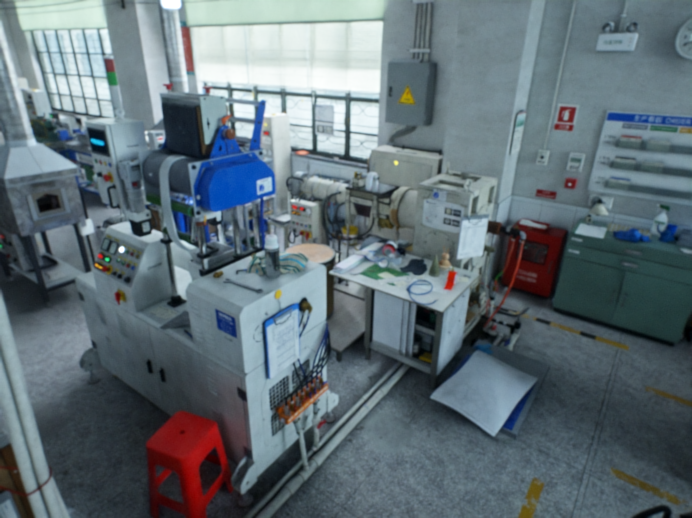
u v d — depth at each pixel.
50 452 2.604
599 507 2.335
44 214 3.798
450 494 2.386
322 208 4.089
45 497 1.129
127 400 2.995
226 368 2.122
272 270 2.146
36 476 1.099
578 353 3.543
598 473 2.525
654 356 3.526
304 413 2.554
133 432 2.744
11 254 3.940
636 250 3.531
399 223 3.710
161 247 2.542
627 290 3.664
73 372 3.249
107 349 2.970
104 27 7.504
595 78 3.709
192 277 2.597
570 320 3.988
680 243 3.525
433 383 3.106
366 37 4.827
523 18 3.543
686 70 3.363
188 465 2.036
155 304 2.603
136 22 6.414
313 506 2.311
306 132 5.844
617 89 3.646
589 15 3.597
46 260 4.563
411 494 2.382
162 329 2.392
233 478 2.254
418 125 4.578
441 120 4.602
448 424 2.837
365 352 3.510
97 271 2.656
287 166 5.981
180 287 2.795
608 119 3.734
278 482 2.388
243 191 2.235
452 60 4.341
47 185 3.763
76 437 2.706
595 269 3.756
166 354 2.460
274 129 5.616
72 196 3.943
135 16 6.383
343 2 4.787
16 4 9.003
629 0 3.425
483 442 2.710
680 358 3.508
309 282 2.264
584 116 3.842
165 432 2.150
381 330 3.230
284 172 5.963
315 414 2.490
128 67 6.888
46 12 8.433
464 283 3.061
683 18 3.281
